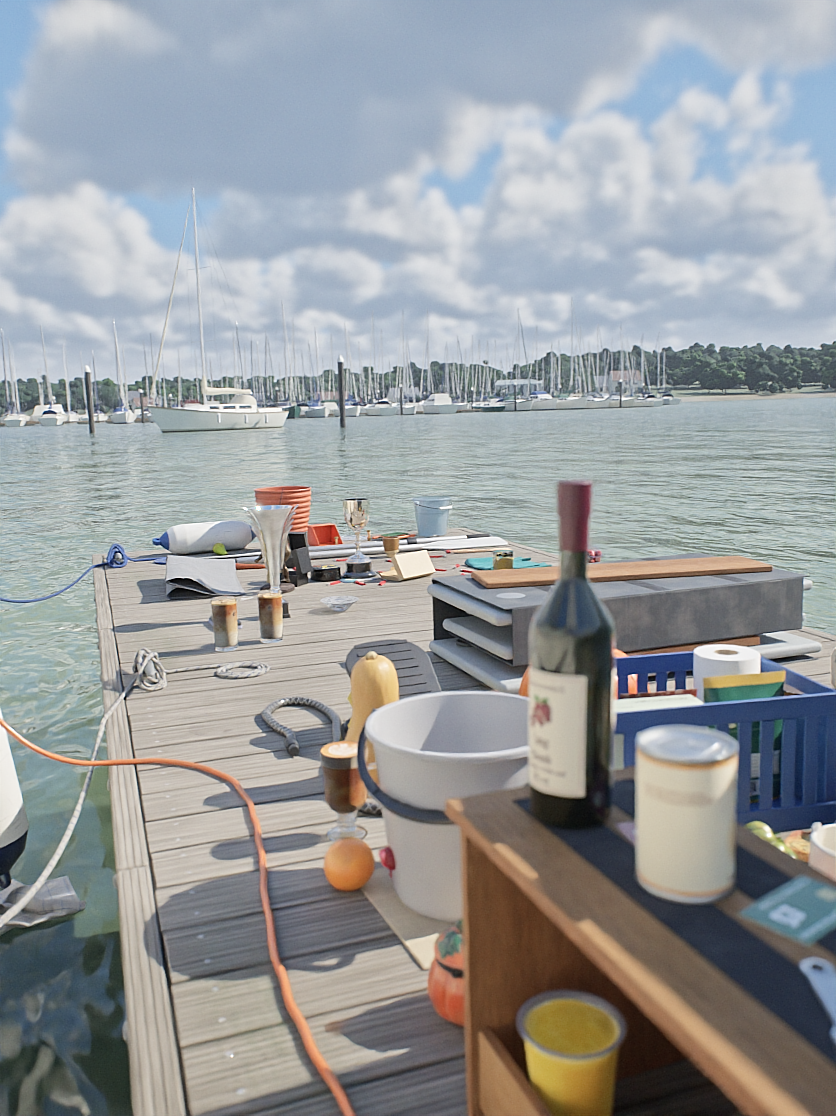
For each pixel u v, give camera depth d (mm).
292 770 1857
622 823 852
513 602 2292
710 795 702
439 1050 1042
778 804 1620
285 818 1640
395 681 1743
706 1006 595
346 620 3154
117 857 1516
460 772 1224
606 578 2517
